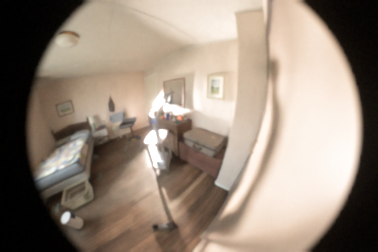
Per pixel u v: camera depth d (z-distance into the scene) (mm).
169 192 1149
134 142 2382
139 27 523
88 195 516
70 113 978
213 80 1351
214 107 1532
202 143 1341
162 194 1095
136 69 2330
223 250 121
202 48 1213
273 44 245
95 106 1672
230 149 982
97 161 1332
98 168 1170
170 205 940
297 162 79
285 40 107
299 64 79
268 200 111
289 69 134
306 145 67
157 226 598
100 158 1454
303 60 62
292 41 74
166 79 2064
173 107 2215
